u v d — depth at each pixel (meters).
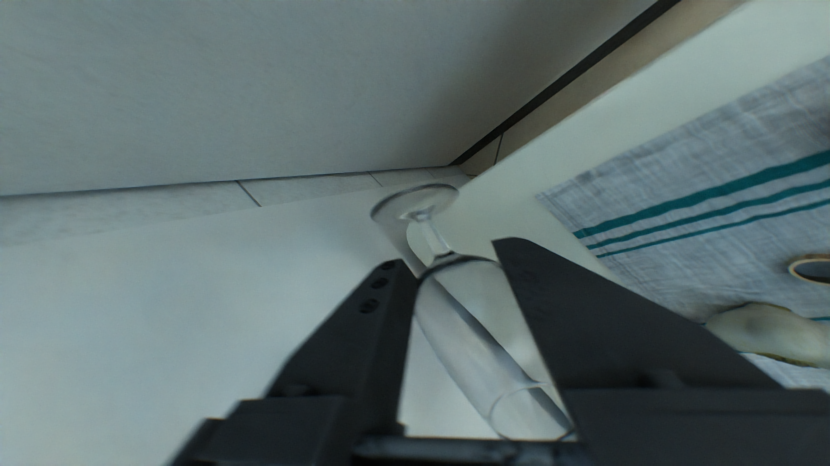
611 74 0.446
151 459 0.116
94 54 0.099
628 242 0.153
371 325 0.076
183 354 0.144
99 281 0.142
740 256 0.127
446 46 0.201
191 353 0.146
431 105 0.281
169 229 0.179
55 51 0.093
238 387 0.149
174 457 0.054
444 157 0.529
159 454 0.118
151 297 0.151
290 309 0.194
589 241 0.165
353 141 0.269
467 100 0.318
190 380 0.139
